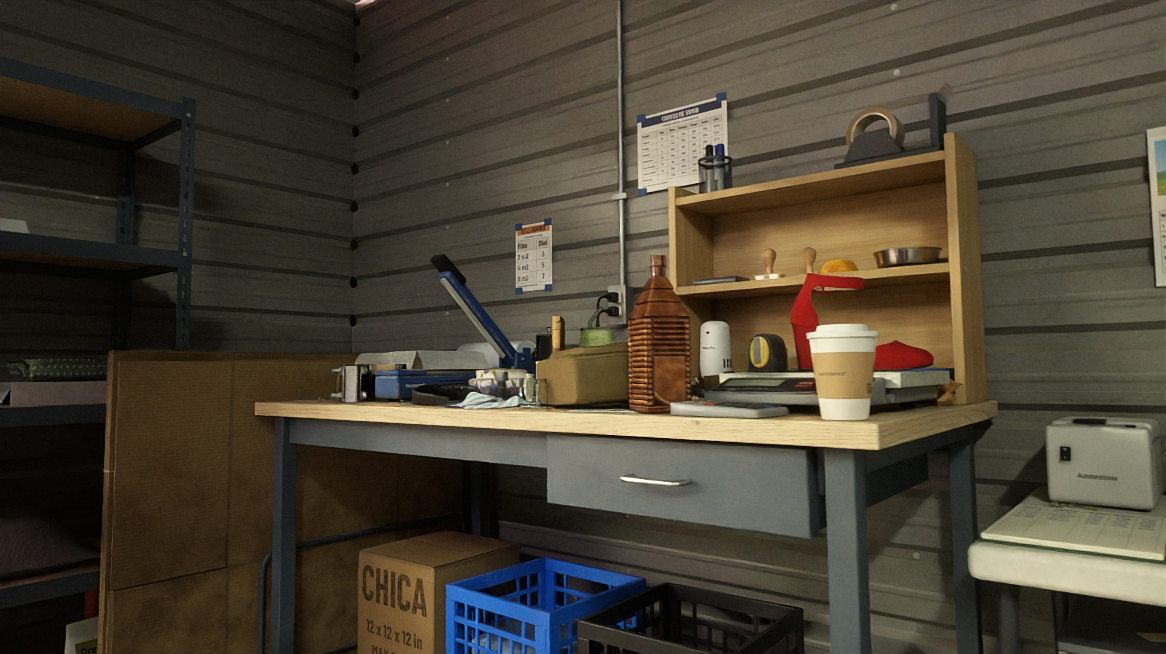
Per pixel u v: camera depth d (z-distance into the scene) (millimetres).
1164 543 897
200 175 2497
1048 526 999
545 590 1935
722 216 1855
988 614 1485
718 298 1818
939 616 1541
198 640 1738
